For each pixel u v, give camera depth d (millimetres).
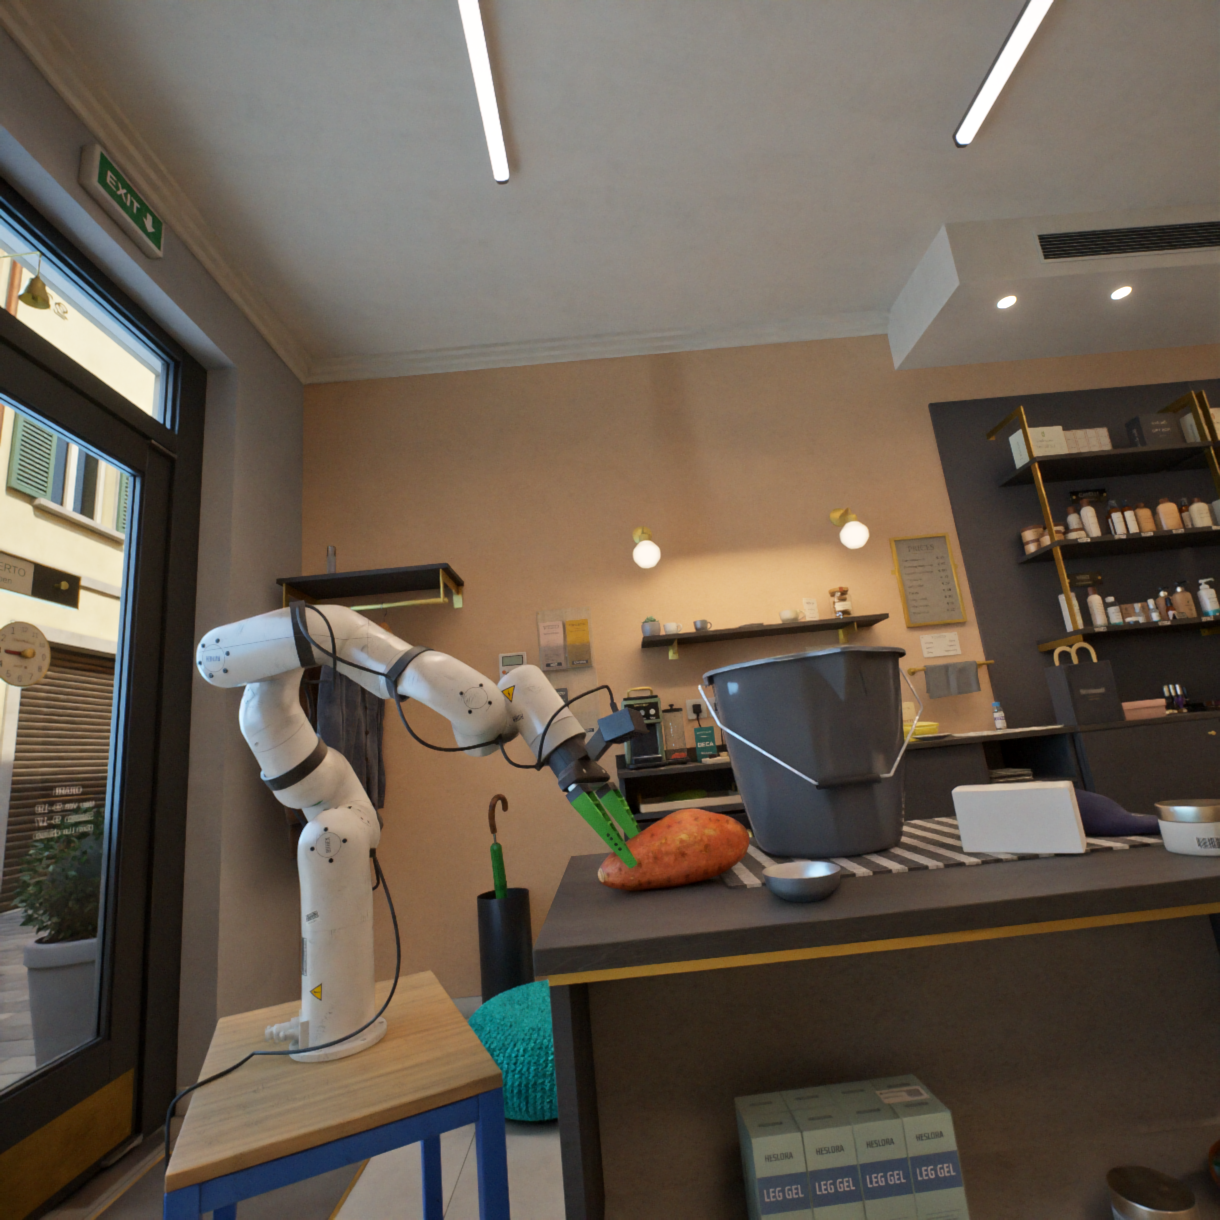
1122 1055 811
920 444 3039
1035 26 1824
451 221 2365
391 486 3001
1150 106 2165
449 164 2139
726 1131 794
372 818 994
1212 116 2223
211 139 1973
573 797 787
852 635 2840
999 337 2930
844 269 2813
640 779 2696
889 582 2892
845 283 2903
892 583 2891
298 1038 846
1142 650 2801
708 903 703
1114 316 2851
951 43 1904
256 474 2593
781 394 3098
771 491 2989
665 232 2515
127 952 1858
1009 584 2868
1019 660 2793
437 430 3063
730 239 2582
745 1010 824
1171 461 2853
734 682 927
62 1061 1618
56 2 1588
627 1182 783
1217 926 835
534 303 2838
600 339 3096
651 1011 824
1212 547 2902
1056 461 2724
